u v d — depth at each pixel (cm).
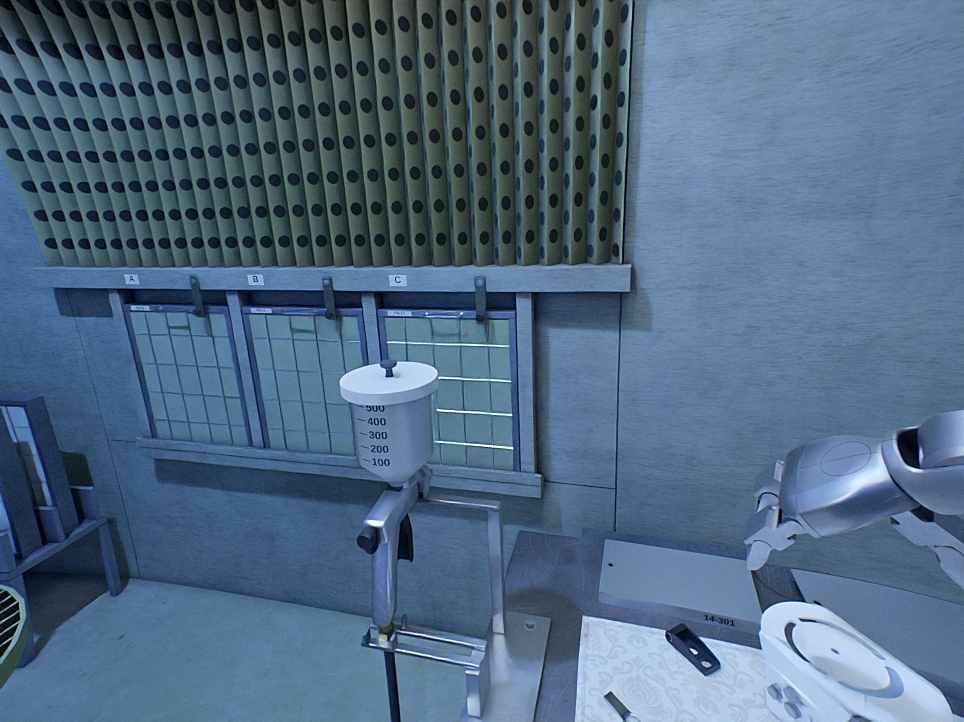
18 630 78.9
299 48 140.2
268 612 193.9
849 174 116.0
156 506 202.1
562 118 129.8
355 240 148.6
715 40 115.6
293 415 168.1
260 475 184.3
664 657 66.0
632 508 150.5
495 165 133.3
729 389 134.5
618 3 120.5
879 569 137.4
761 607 73.3
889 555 135.8
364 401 55.8
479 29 127.4
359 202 147.6
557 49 124.4
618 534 143.0
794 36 112.3
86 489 195.9
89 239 171.7
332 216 148.3
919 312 119.8
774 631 59.0
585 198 133.0
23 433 183.6
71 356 191.9
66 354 192.2
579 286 131.2
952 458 38.4
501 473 151.6
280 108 144.2
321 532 184.0
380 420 56.8
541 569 81.9
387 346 152.3
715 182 122.7
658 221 128.1
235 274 157.2
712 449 139.8
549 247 134.5
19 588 180.5
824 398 129.3
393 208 143.2
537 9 124.7
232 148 152.2
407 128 136.2
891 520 45.1
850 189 116.6
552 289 133.2
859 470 42.7
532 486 150.3
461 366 147.6
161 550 208.0
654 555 81.2
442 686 161.7
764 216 122.0
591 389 144.0
